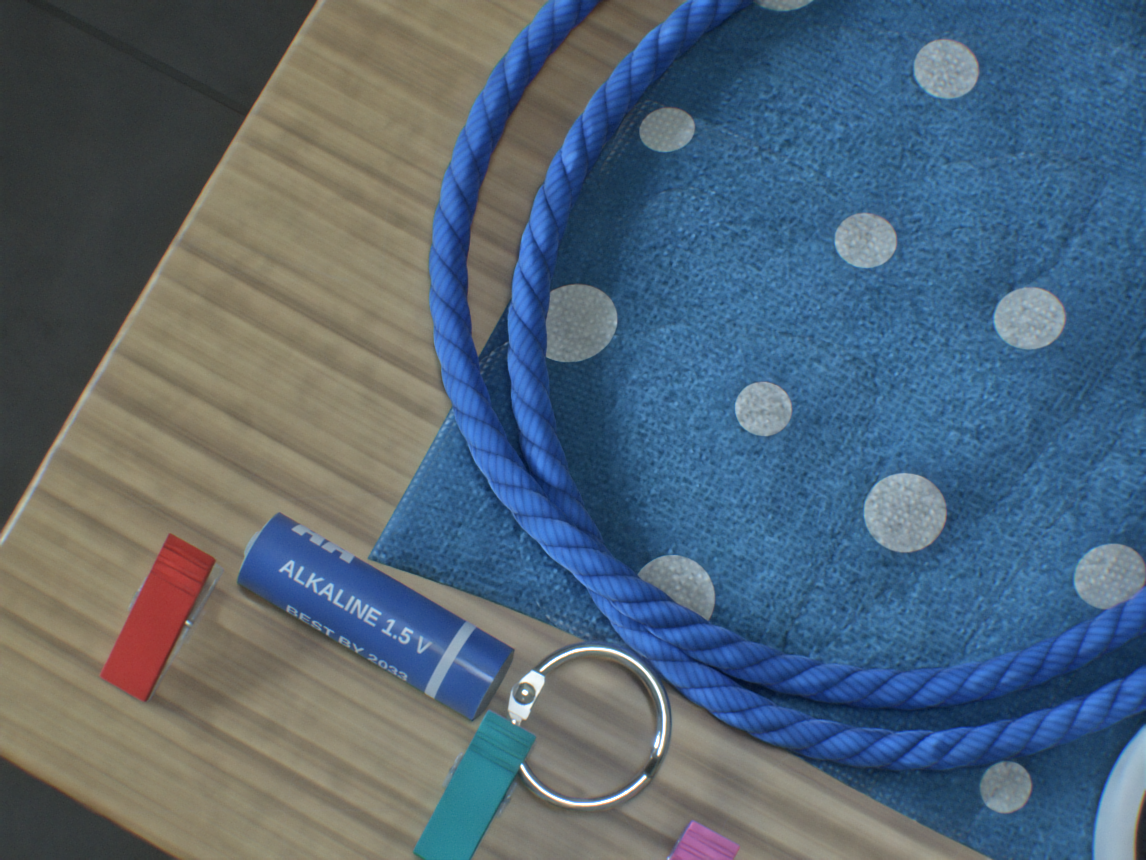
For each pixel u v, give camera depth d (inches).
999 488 18.91
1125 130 19.40
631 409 18.99
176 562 18.31
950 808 18.47
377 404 19.02
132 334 19.11
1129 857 17.87
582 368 19.03
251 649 18.70
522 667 18.69
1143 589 18.59
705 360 19.07
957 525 18.86
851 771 18.51
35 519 18.86
